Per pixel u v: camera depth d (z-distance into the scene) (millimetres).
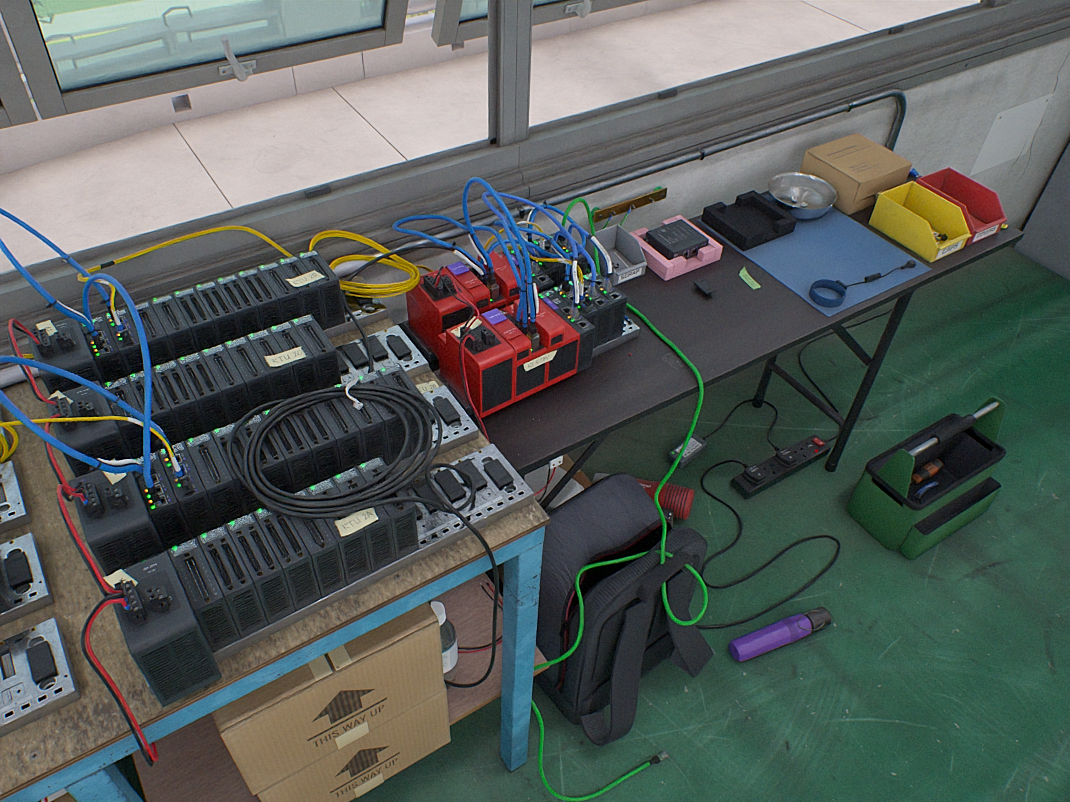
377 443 1095
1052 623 1926
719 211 1793
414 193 1495
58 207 2231
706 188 1880
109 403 1081
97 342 1135
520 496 1103
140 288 1308
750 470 2153
